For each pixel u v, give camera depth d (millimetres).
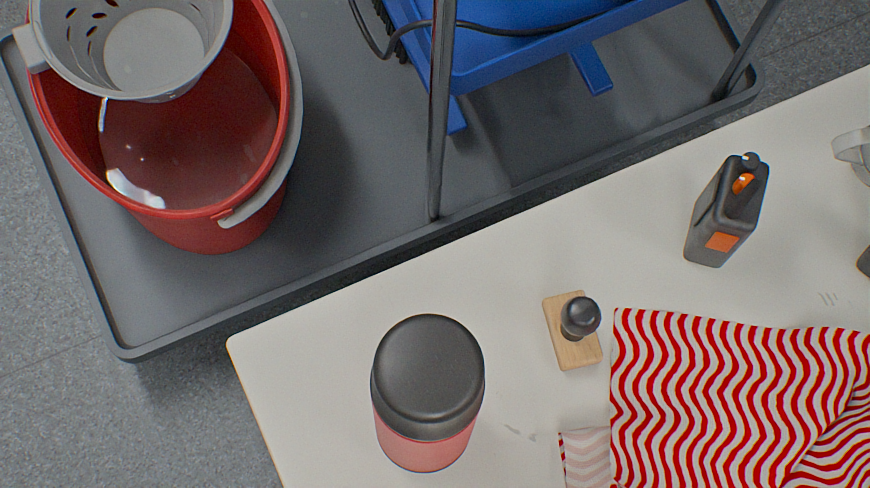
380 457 1055
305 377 1071
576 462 1037
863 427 1032
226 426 1800
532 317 1086
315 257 1713
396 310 1087
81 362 1821
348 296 1089
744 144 1127
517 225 1107
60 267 1856
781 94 1934
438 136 1408
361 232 1723
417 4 1416
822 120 1134
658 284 1094
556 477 1052
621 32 1800
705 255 1066
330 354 1076
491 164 1749
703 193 1071
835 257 1102
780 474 1038
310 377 1071
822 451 1042
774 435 1048
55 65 1472
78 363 1821
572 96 1775
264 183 1482
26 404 1806
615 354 1076
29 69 1476
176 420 1801
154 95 1460
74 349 1826
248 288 1702
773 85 1937
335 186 1739
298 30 1797
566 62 1788
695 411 1057
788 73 1942
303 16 1803
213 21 1557
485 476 1052
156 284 1702
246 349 1077
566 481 1040
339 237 1721
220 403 1808
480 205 1713
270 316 1840
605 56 1791
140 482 1779
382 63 1786
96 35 1601
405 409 801
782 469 1038
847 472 1038
